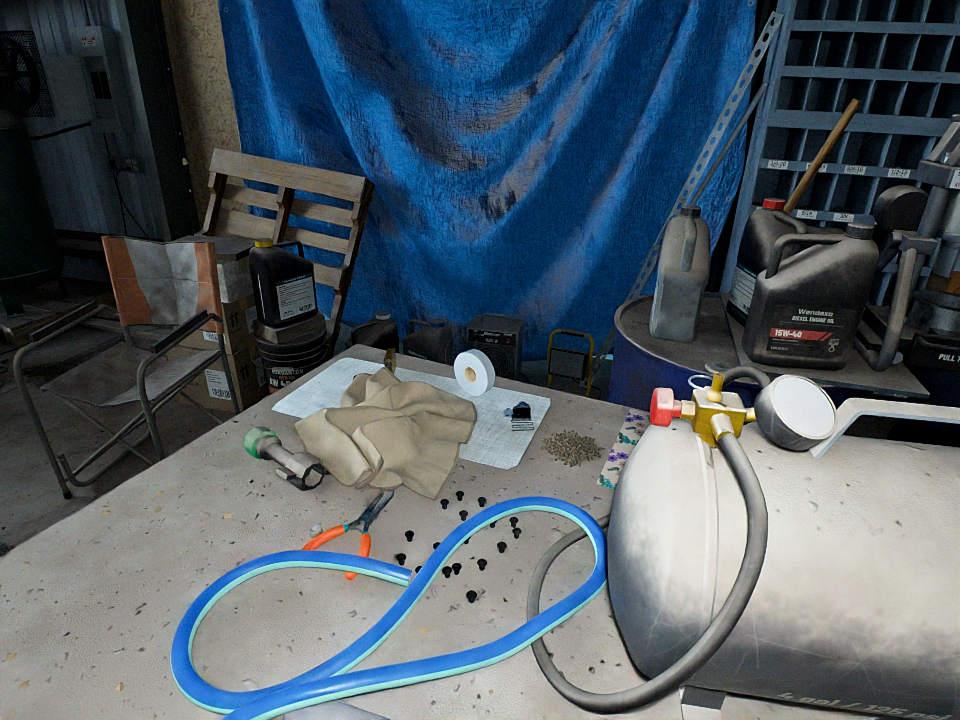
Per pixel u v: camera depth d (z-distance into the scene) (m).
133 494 0.696
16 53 3.098
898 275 1.072
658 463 0.425
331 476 0.740
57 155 3.729
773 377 1.136
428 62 2.590
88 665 0.484
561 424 0.870
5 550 1.738
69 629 0.516
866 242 1.008
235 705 0.443
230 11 2.711
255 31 2.678
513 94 2.547
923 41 1.978
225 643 0.510
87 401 1.819
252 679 0.479
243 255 2.332
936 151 1.049
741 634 0.369
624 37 2.212
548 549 0.608
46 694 0.457
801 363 1.099
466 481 0.737
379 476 0.739
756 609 0.365
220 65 3.109
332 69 2.551
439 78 2.606
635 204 2.517
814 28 1.874
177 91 3.255
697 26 2.165
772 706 0.465
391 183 2.815
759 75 2.417
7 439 2.308
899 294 1.056
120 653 0.496
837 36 1.990
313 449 0.792
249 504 0.686
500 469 0.762
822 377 1.079
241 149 3.000
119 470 2.142
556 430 0.854
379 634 0.507
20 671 0.475
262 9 2.659
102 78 3.277
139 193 3.694
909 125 1.905
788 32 1.901
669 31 2.276
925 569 0.353
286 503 0.689
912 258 1.066
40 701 0.452
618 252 2.632
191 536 0.633
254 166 2.858
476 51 2.485
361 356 1.077
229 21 2.730
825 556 0.363
